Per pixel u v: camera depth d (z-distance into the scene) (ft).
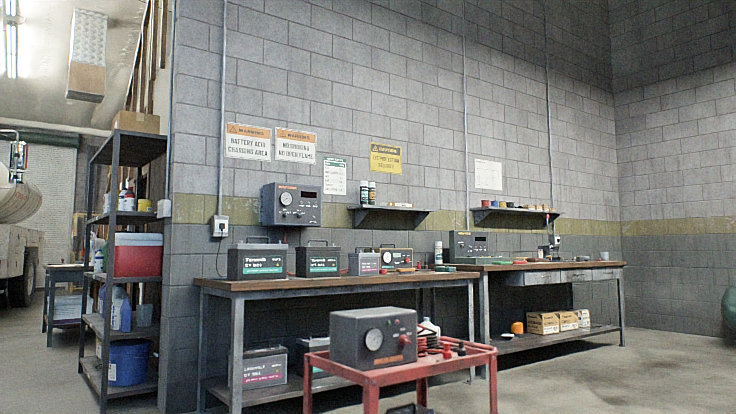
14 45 27.876
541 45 18.899
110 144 11.473
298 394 9.273
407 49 14.587
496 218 16.419
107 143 11.366
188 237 10.307
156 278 10.629
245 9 11.531
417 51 14.831
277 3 12.057
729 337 17.954
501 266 12.926
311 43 12.560
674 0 20.165
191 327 10.193
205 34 10.895
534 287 17.355
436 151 14.968
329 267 10.298
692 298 19.007
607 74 21.878
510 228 16.817
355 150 13.124
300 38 12.373
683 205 19.450
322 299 12.131
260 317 11.120
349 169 12.947
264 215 11.193
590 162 20.366
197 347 10.245
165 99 13.190
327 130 12.637
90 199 13.765
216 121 10.882
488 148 16.468
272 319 11.291
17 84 33.809
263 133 11.523
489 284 15.924
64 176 42.840
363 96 13.438
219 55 11.052
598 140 20.914
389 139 13.888
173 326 9.984
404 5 14.666
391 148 13.864
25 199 28.790
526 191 17.541
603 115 21.348
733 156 18.172
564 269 14.854
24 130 41.542
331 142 12.694
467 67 16.159
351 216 12.864
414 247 14.103
